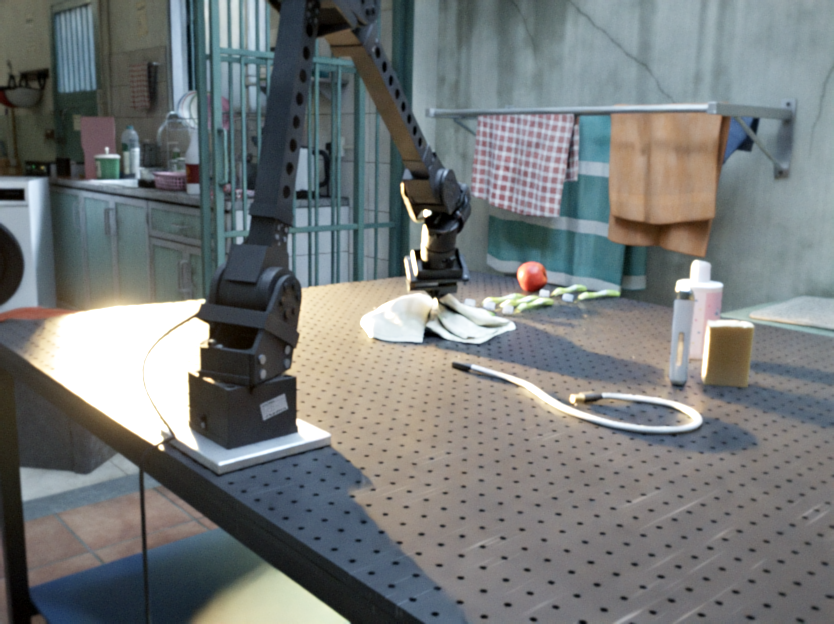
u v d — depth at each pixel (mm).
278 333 903
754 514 782
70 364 1238
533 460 903
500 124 2581
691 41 2342
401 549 699
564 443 957
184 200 3502
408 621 607
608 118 2426
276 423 913
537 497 809
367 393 1129
